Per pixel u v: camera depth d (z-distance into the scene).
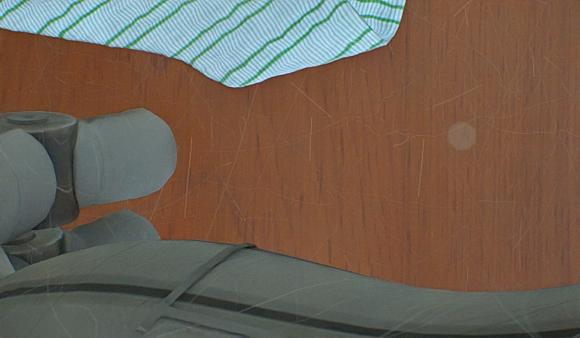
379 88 0.511
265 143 0.517
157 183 0.140
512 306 0.056
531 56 0.502
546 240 0.497
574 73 0.499
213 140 0.521
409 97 0.509
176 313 0.061
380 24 0.508
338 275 0.063
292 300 0.060
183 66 0.525
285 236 0.514
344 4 0.500
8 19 0.535
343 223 0.510
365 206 0.509
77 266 0.068
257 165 0.517
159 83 0.526
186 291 0.062
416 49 0.510
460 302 0.058
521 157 0.500
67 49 0.534
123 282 0.064
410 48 0.510
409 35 0.510
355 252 0.509
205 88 0.523
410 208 0.506
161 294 0.062
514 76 0.503
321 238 0.511
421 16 0.510
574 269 0.494
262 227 0.515
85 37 0.529
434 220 0.504
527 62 0.502
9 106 0.536
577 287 0.056
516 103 0.502
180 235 0.521
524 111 0.501
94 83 0.531
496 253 0.500
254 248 0.068
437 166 0.505
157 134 0.138
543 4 0.502
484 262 0.500
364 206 0.509
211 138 0.521
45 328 0.064
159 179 0.140
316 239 0.512
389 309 0.058
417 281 0.504
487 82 0.504
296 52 0.503
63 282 0.067
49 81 0.534
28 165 0.122
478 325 0.055
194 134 0.522
